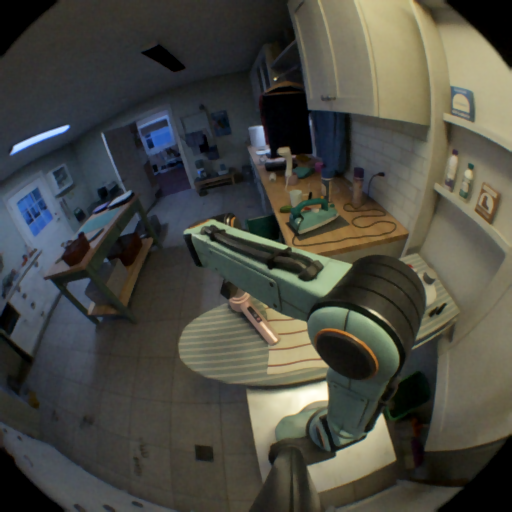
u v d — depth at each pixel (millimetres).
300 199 1094
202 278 2131
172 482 603
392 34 218
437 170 459
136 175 3641
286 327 591
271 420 449
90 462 538
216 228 213
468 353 263
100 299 1667
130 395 1175
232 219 291
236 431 952
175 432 950
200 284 2066
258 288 160
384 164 849
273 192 1330
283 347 542
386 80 357
